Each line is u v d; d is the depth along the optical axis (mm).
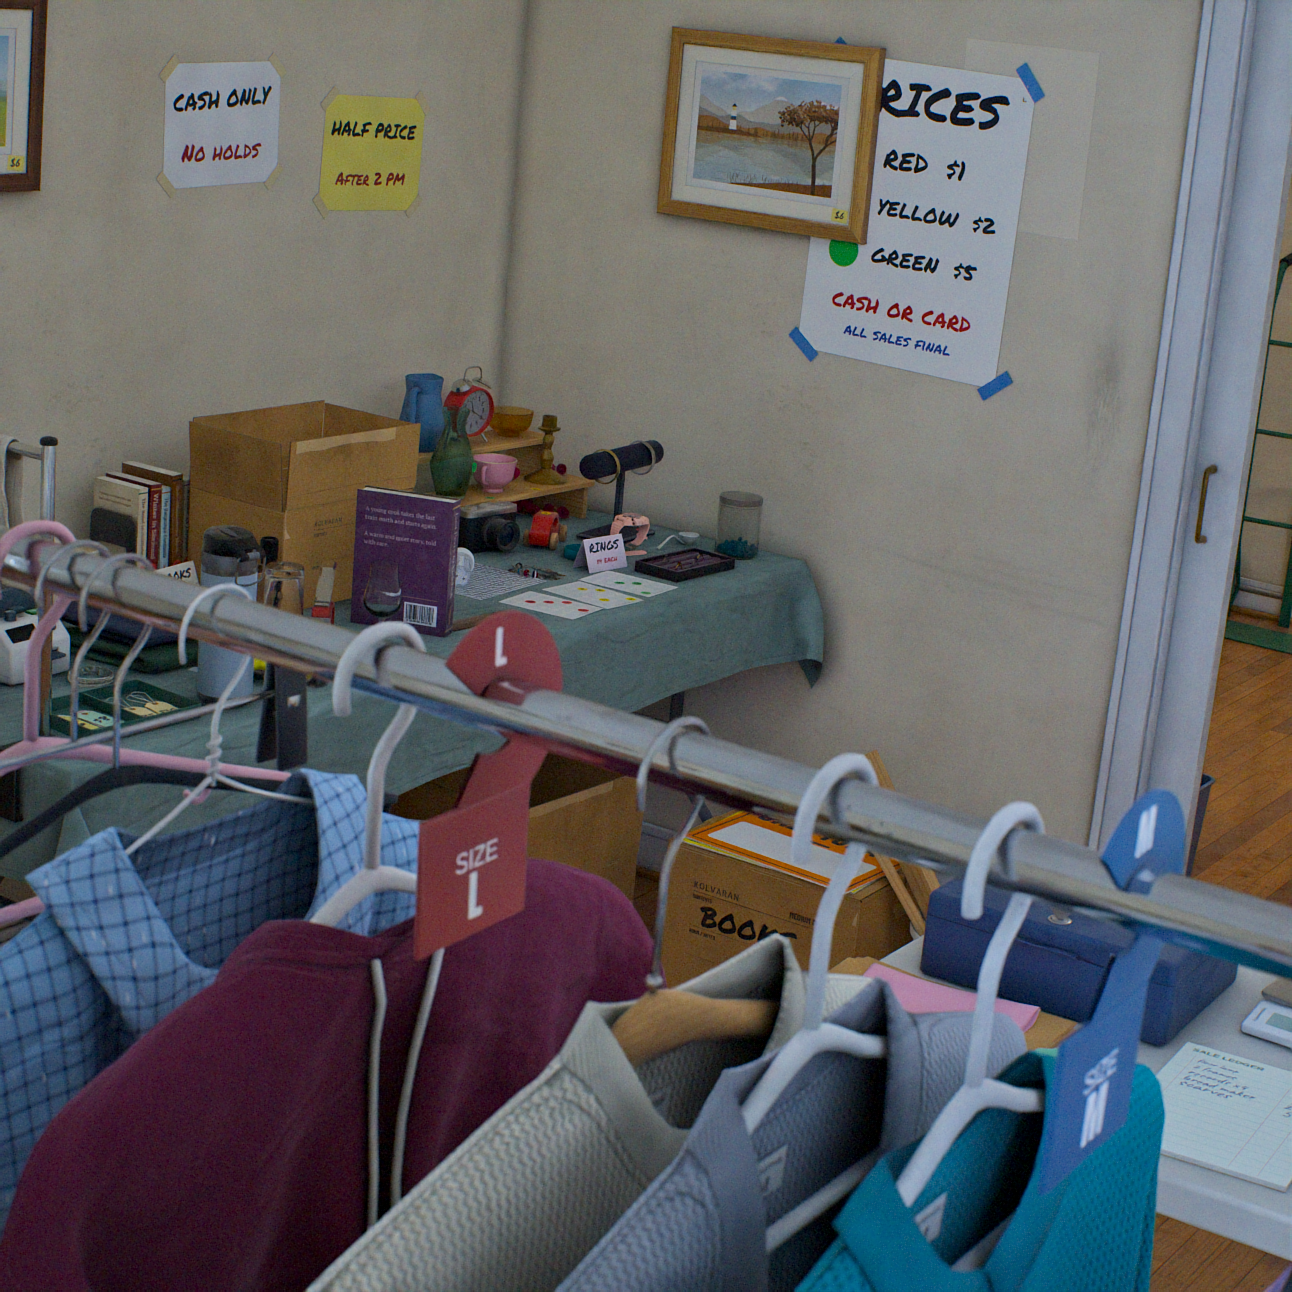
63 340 3886
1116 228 4050
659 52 4520
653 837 4855
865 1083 1014
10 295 3770
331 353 4443
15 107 3659
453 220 4646
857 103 4269
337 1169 1061
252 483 3835
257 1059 980
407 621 3816
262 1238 1021
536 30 4676
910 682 4455
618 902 1208
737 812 4410
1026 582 4277
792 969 1048
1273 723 6326
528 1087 918
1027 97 4098
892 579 4438
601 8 4578
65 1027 1024
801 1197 989
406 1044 1071
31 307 3812
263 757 1276
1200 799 4717
